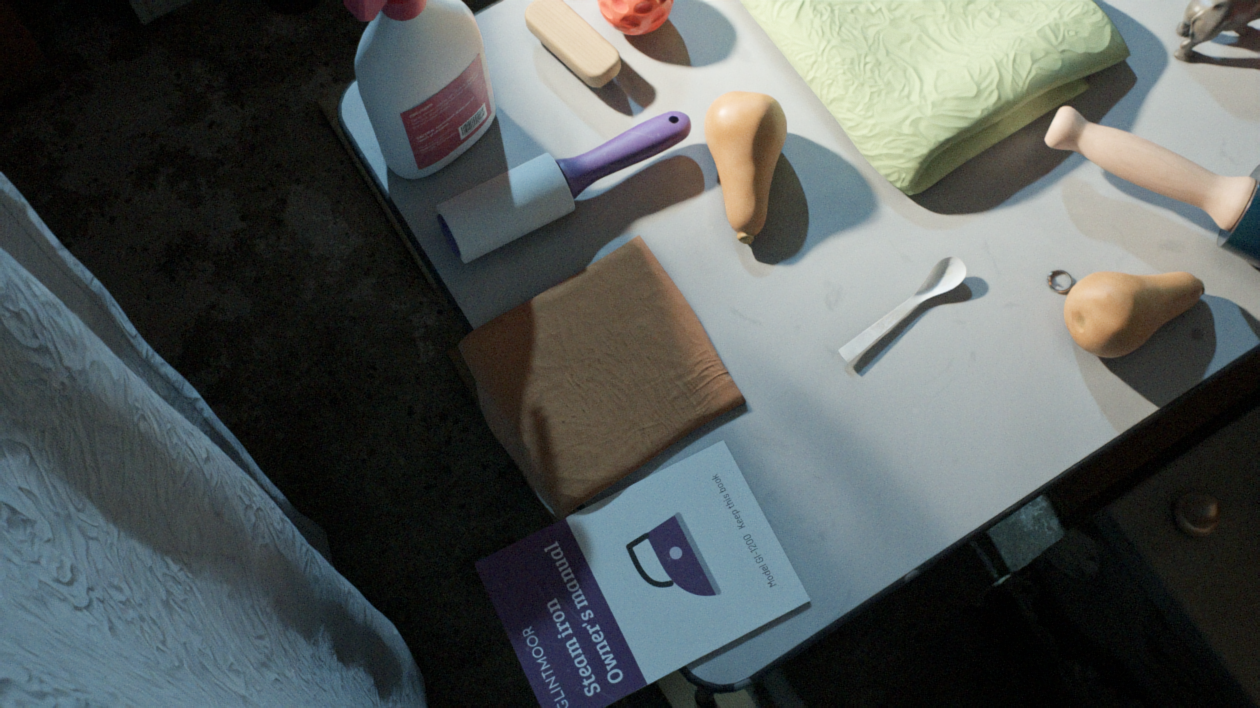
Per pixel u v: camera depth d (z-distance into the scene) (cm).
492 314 112.2
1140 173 110.5
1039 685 171.0
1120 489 185.0
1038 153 116.6
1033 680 172.3
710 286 112.9
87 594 56.5
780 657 103.2
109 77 206.5
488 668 177.9
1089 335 106.7
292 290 195.1
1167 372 110.2
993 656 178.0
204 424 119.8
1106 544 133.0
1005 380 110.1
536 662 102.8
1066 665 154.3
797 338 111.4
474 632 179.4
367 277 195.7
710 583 104.7
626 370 110.1
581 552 105.5
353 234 197.9
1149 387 109.8
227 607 83.2
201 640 72.8
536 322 111.3
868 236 114.2
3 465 55.6
